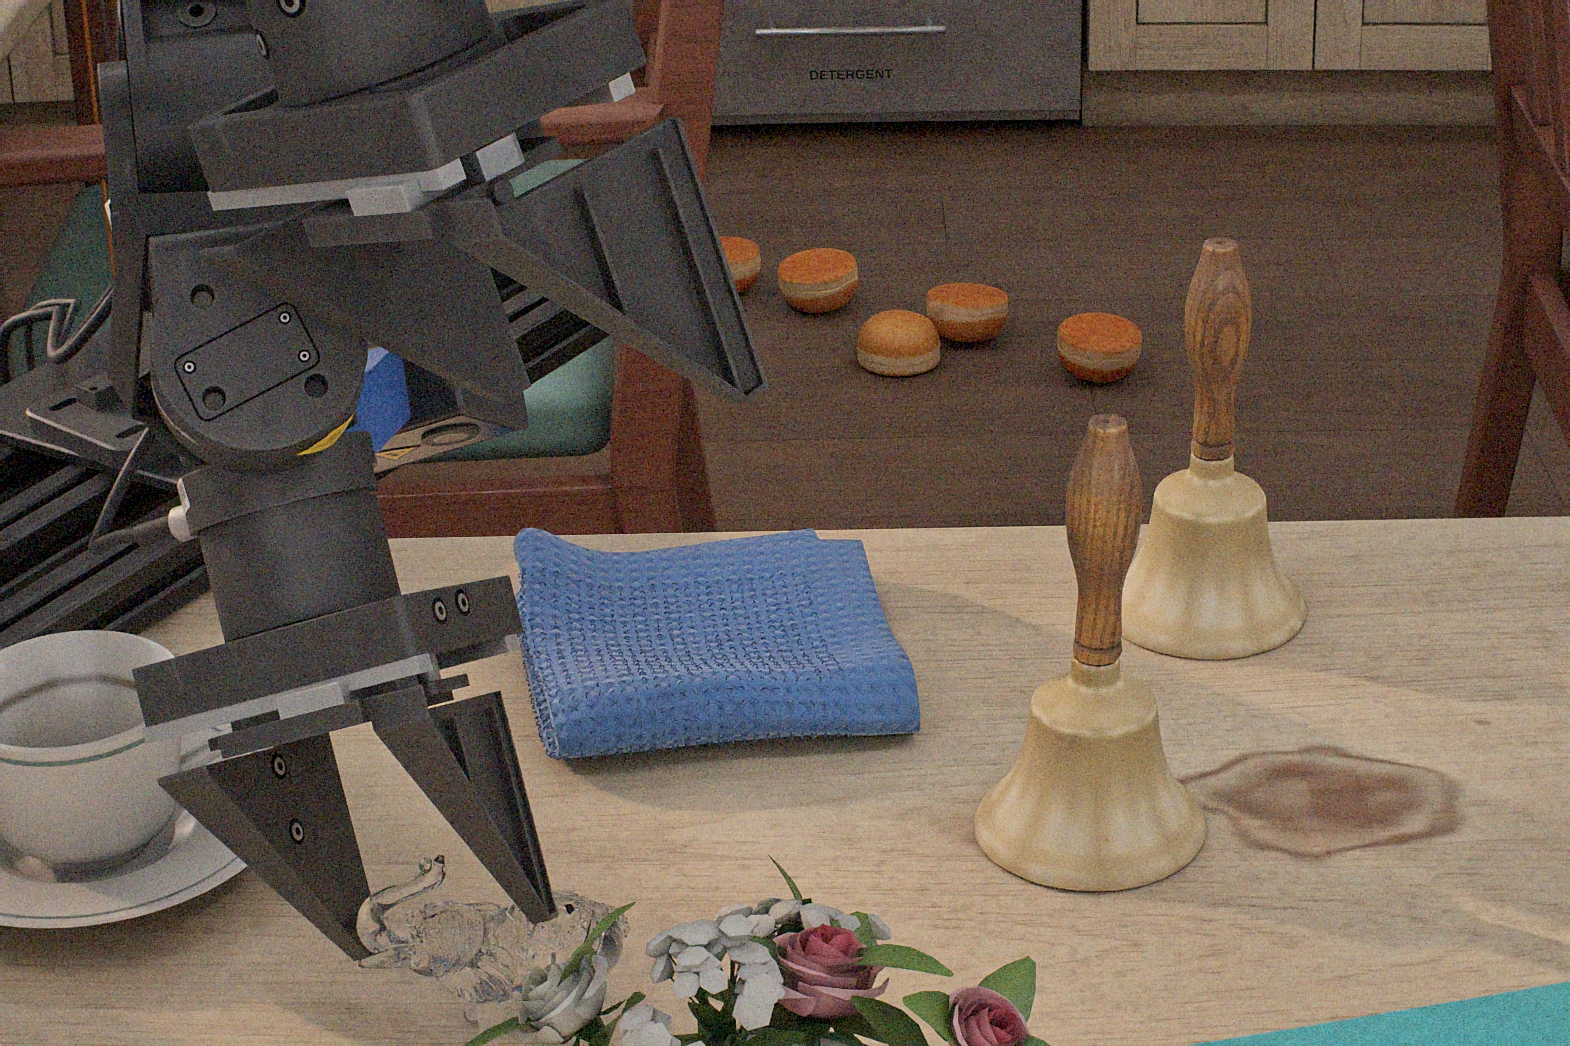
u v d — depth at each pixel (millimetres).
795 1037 770
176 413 804
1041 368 3228
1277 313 3353
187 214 830
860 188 3729
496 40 718
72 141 1945
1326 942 992
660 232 727
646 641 1146
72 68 2458
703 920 764
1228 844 1047
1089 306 3379
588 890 1031
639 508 2086
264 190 732
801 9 3778
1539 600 1201
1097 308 3373
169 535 917
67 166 1937
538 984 790
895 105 3837
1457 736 1108
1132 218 3622
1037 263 3497
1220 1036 947
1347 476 2980
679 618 1161
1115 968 983
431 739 860
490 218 673
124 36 906
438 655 914
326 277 773
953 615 1201
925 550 1252
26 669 1054
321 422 809
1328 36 3787
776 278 3470
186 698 882
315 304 776
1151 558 1178
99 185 2481
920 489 2973
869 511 2932
